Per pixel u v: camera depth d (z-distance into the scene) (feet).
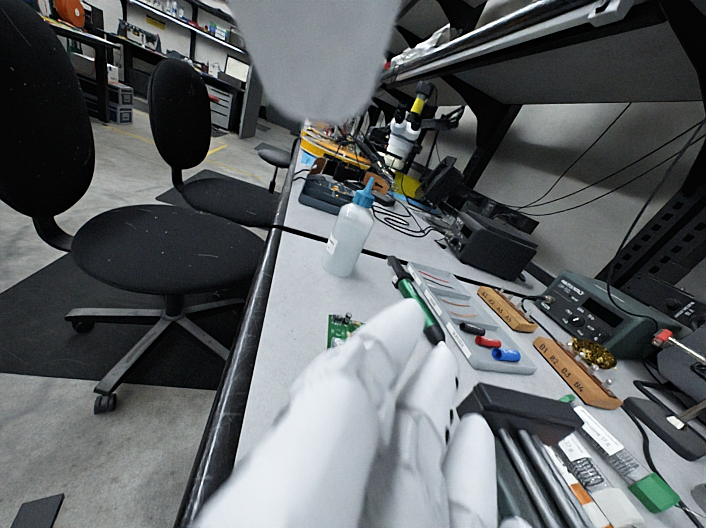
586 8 1.373
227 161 11.072
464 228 2.013
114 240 2.218
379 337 0.182
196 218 2.973
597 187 2.624
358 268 1.249
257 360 0.627
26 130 1.597
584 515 0.350
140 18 15.087
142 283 2.051
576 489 0.588
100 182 5.911
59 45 1.952
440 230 2.145
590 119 2.851
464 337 1.053
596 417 0.941
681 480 0.824
